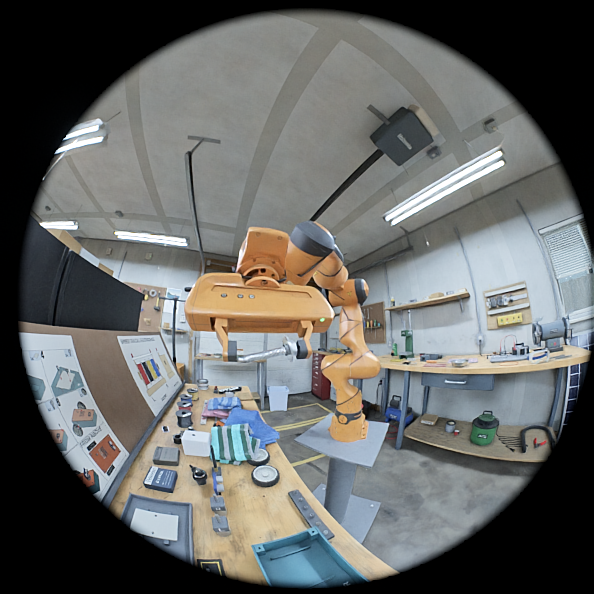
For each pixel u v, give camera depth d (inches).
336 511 14.22
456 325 50.06
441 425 37.95
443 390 48.34
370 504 17.31
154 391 14.66
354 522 12.57
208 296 6.85
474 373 25.38
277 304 8.00
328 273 20.05
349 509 16.92
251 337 105.19
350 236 86.31
